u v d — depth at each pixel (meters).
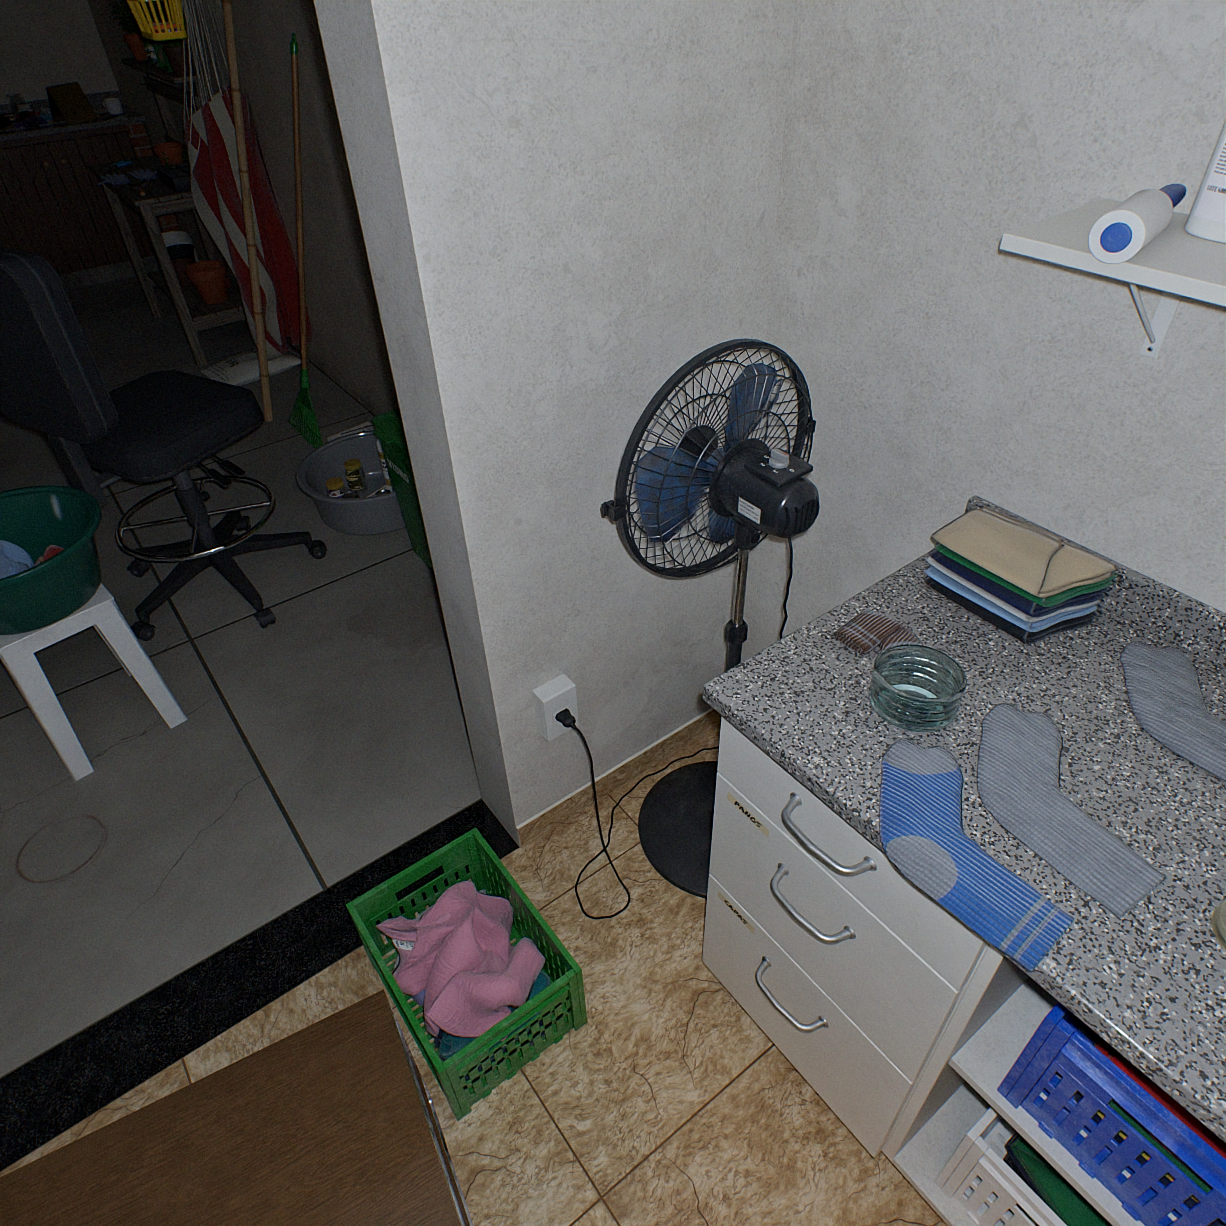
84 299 5.155
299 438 3.662
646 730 2.098
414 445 1.447
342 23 1.029
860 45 1.234
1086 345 1.148
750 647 2.114
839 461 1.608
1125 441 1.158
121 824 2.105
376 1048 1.237
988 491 1.368
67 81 5.175
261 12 2.981
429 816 2.093
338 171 3.004
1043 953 0.835
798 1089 1.582
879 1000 1.177
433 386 1.268
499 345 1.280
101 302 5.102
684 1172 1.484
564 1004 1.713
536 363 1.338
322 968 1.796
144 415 2.388
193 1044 1.682
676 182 1.324
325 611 2.732
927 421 1.408
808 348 1.555
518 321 1.279
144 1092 1.616
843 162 1.337
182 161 4.153
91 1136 1.159
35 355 2.005
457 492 1.372
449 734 2.302
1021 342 1.221
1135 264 0.863
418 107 1.038
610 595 1.744
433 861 1.751
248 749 2.285
